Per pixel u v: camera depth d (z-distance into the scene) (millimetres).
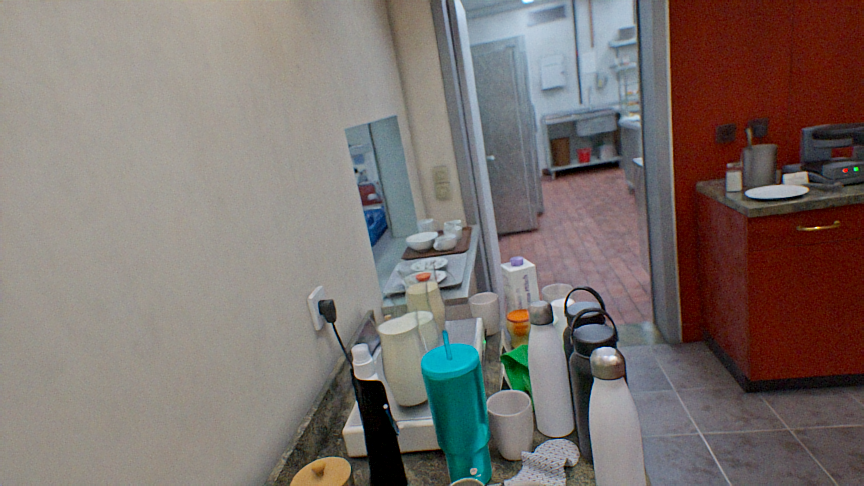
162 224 780
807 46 2551
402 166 2613
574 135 8805
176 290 790
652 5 2546
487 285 3127
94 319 644
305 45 1458
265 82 1179
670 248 2880
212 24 1000
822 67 2571
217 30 1014
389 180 2640
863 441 2147
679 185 2788
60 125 637
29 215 582
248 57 1119
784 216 2215
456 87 2817
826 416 2307
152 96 802
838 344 2355
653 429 2384
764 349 2394
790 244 2246
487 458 926
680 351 2958
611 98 8597
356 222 1680
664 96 2656
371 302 1723
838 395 2423
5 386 535
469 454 894
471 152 3103
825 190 2191
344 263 1516
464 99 3072
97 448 627
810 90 2604
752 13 2530
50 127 624
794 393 2478
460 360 878
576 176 8359
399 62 2739
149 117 788
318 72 1529
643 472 806
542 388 989
